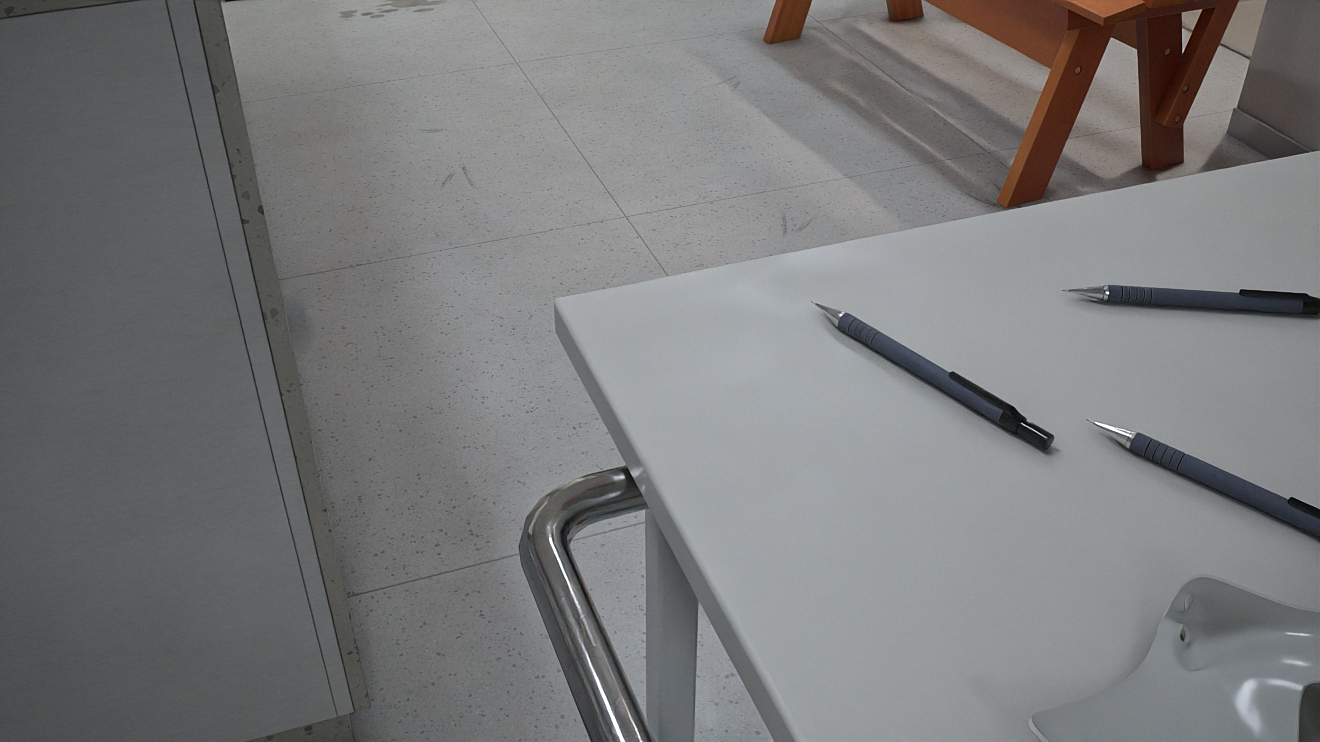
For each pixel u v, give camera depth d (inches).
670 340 22.78
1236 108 102.49
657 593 27.01
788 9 118.08
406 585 61.81
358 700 50.80
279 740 51.66
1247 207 26.93
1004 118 106.02
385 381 75.54
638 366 22.12
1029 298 23.93
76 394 38.46
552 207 93.13
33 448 38.99
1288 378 21.84
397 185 96.02
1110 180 96.89
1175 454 19.66
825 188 95.60
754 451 20.23
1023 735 15.68
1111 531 18.70
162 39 33.34
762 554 18.32
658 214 92.26
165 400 39.71
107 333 37.67
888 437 20.52
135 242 36.34
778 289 24.18
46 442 39.03
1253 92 100.62
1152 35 90.12
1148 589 17.72
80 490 40.48
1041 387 21.62
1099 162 99.40
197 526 42.98
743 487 19.52
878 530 18.73
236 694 48.20
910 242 25.64
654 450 20.25
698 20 124.53
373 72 113.98
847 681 16.40
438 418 72.62
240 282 38.29
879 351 22.31
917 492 19.42
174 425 40.35
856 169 98.19
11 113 33.01
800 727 15.80
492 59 116.36
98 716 46.35
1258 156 100.51
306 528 44.73
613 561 63.20
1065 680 16.39
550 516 20.39
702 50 118.11
